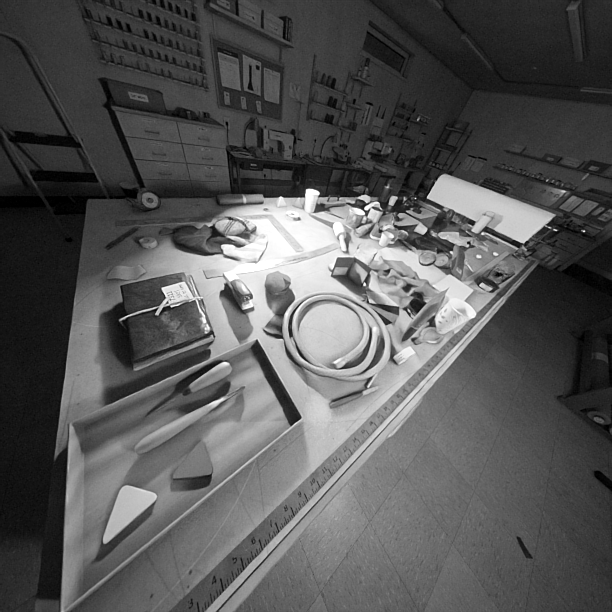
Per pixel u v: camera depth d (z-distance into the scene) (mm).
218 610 218
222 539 251
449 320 570
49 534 228
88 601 205
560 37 2024
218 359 396
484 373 1675
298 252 781
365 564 810
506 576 870
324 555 804
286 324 485
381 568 811
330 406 387
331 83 2657
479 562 883
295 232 897
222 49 1964
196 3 1719
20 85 1530
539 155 3852
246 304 509
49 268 1493
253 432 335
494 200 1508
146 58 1763
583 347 2062
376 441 368
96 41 1546
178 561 233
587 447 1393
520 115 3896
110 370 357
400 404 428
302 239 864
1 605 603
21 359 1053
